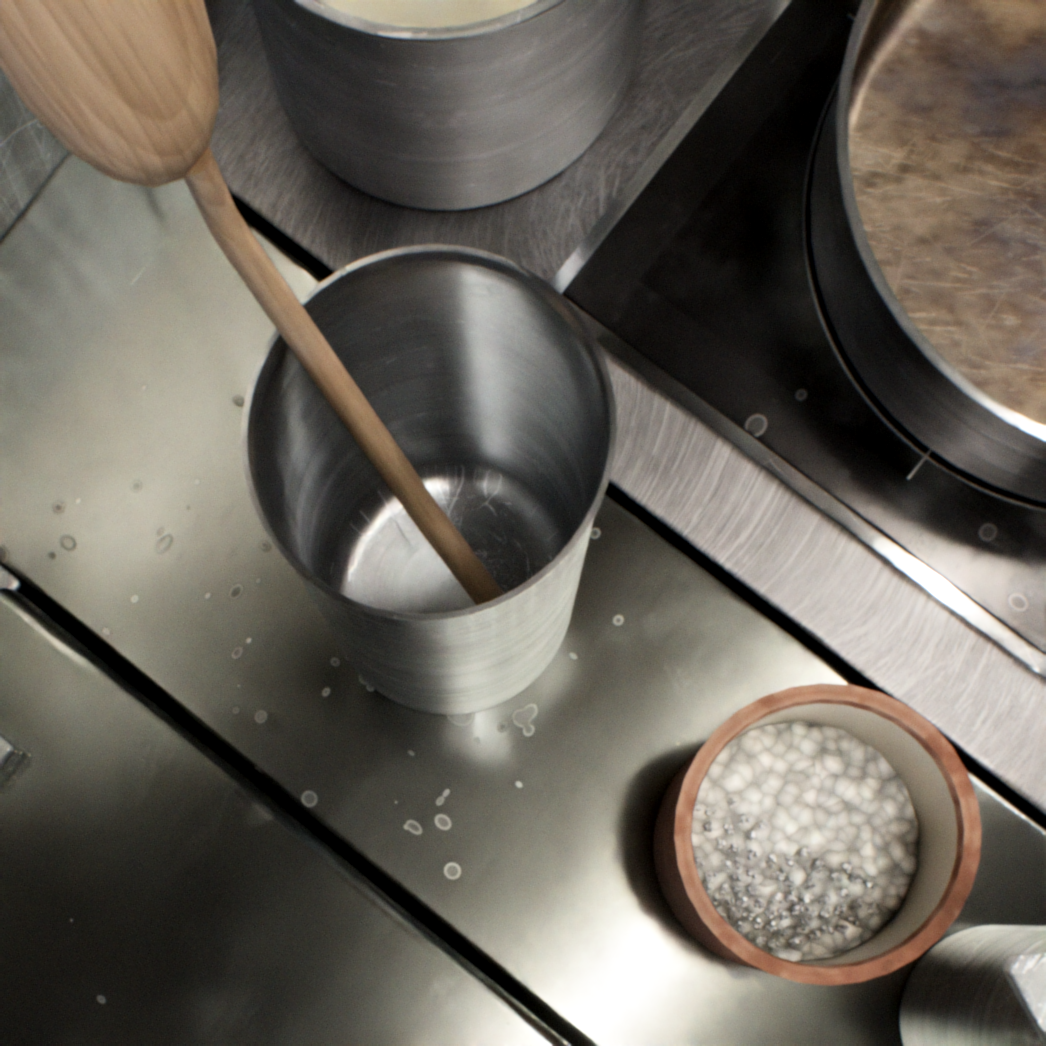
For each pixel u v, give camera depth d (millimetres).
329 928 425
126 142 234
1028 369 426
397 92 392
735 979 434
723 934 367
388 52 374
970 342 428
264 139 463
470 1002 419
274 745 453
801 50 443
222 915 428
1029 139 429
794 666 437
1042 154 429
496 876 443
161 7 222
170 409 462
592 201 451
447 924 445
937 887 372
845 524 435
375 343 342
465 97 392
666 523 445
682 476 444
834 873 395
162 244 465
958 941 412
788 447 437
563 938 440
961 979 381
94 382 465
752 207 442
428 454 431
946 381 392
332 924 425
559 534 436
